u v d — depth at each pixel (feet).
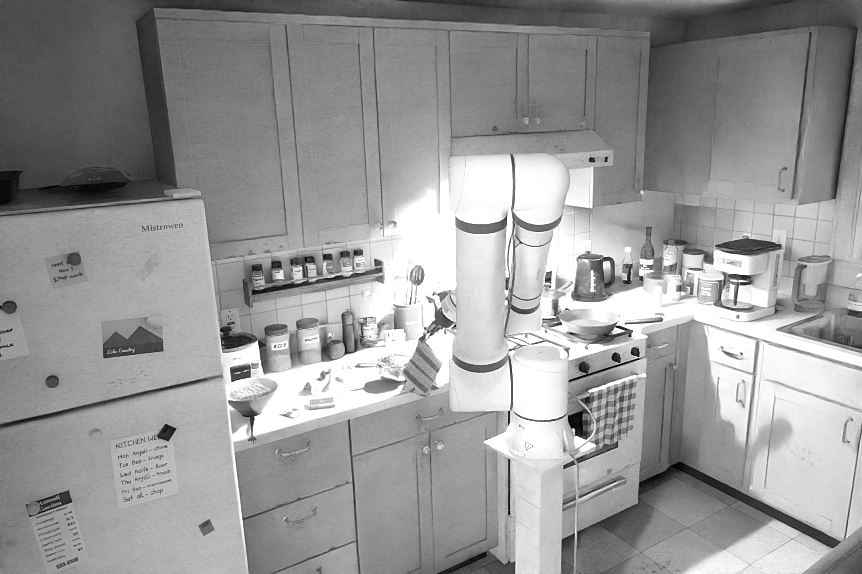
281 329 8.149
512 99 8.739
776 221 10.809
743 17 10.730
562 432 6.122
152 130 7.336
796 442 9.092
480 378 5.850
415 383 7.445
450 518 8.424
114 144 7.287
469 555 8.704
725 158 10.281
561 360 5.943
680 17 11.336
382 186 7.959
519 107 8.793
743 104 9.886
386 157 7.907
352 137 7.653
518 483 6.470
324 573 7.534
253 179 7.147
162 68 6.431
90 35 6.958
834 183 9.859
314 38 7.157
